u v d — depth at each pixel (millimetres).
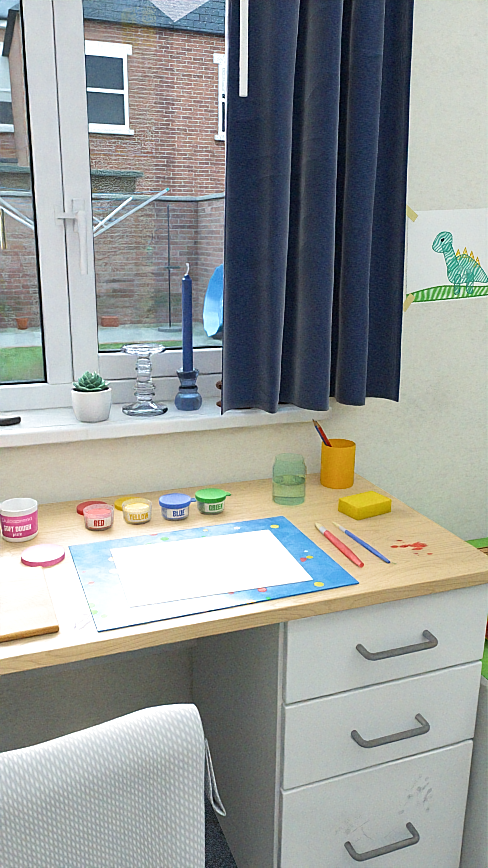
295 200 1456
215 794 871
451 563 1209
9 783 741
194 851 840
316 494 1528
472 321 1739
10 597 1057
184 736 819
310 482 1602
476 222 1670
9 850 753
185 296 1524
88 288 1553
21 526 1265
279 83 1296
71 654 958
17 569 1172
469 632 1234
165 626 1005
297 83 1401
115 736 796
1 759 752
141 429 1477
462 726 1288
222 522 1373
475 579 1180
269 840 1247
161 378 1658
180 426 1506
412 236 1621
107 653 977
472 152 1621
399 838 1306
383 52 1433
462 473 1849
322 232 1388
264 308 1431
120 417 1515
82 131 1469
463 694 1268
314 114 1351
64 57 1423
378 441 1732
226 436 1587
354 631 1145
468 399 1795
